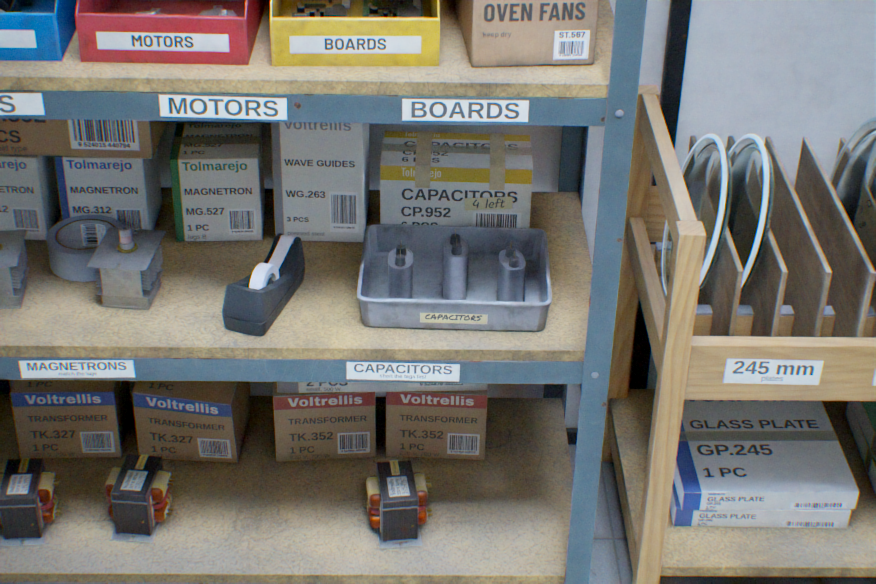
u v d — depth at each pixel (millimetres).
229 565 2126
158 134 2080
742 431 2277
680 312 1876
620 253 1827
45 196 2092
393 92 1708
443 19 1864
